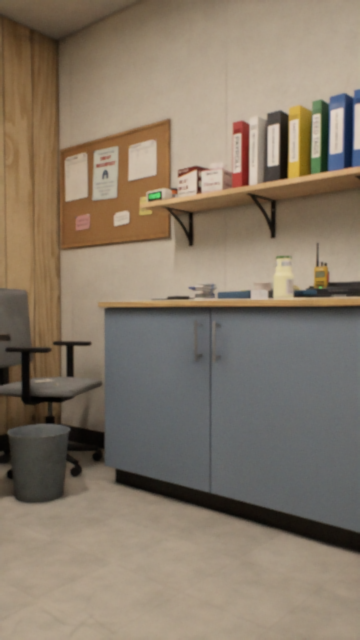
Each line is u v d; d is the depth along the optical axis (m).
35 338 3.653
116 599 1.706
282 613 1.631
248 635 1.522
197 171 2.829
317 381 2.063
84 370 3.654
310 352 2.079
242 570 1.894
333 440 2.029
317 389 2.064
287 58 2.673
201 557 1.991
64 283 3.765
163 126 3.159
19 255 3.553
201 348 2.404
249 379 2.252
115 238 3.425
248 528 2.253
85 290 3.632
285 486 2.158
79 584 1.799
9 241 3.498
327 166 2.341
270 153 2.436
